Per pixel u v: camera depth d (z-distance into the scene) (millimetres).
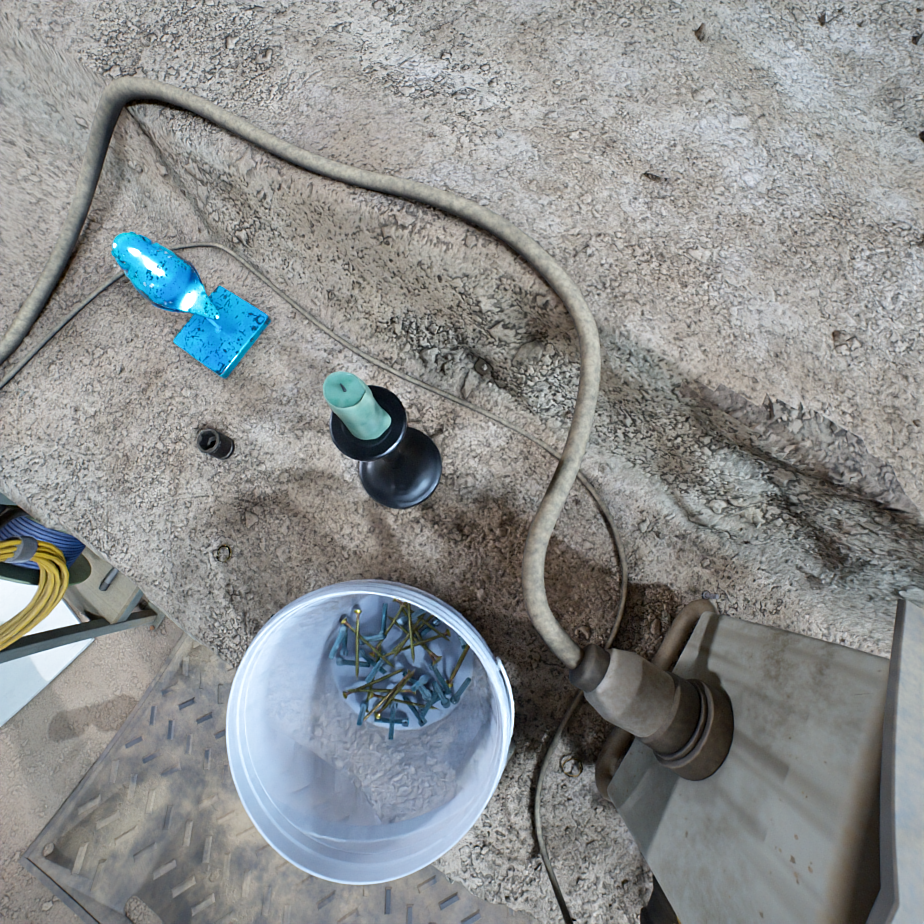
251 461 489
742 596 447
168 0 464
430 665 422
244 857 1099
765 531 414
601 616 446
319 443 493
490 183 382
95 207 561
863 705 193
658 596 450
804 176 381
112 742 1167
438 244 381
